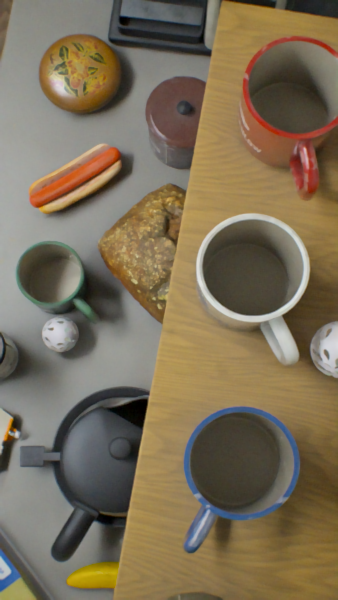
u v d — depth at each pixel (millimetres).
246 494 808
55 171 1316
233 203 848
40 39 1369
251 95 845
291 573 807
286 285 831
